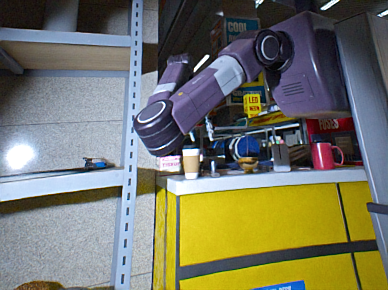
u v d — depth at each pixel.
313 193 1.151
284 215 1.093
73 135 1.401
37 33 1.027
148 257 1.346
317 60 0.775
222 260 0.988
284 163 1.192
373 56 0.736
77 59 1.321
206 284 0.960
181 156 1.359
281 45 0.812
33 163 1.330
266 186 1.086
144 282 1.318
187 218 0.996
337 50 0.830
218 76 0.713
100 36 1.083
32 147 1.346
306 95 0.800
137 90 1.059
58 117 1.407
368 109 0.727
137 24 1.136
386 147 0.688
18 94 1.393
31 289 1.112
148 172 1.443
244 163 1.131
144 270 1.329
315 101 0.785
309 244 1.089
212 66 0.756
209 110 0.703
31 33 1.022
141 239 1.357
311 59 0.780
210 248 0.991
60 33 1.047
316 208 1.136
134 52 1.099
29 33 1.020
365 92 0.738
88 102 1.462
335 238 1.123
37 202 1.295
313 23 0.811
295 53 0.821
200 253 0.978
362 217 1.180
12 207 1.270
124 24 1.637
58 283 1.243
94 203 1.346
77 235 1.299
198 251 0.978
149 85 1.572
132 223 0.934
